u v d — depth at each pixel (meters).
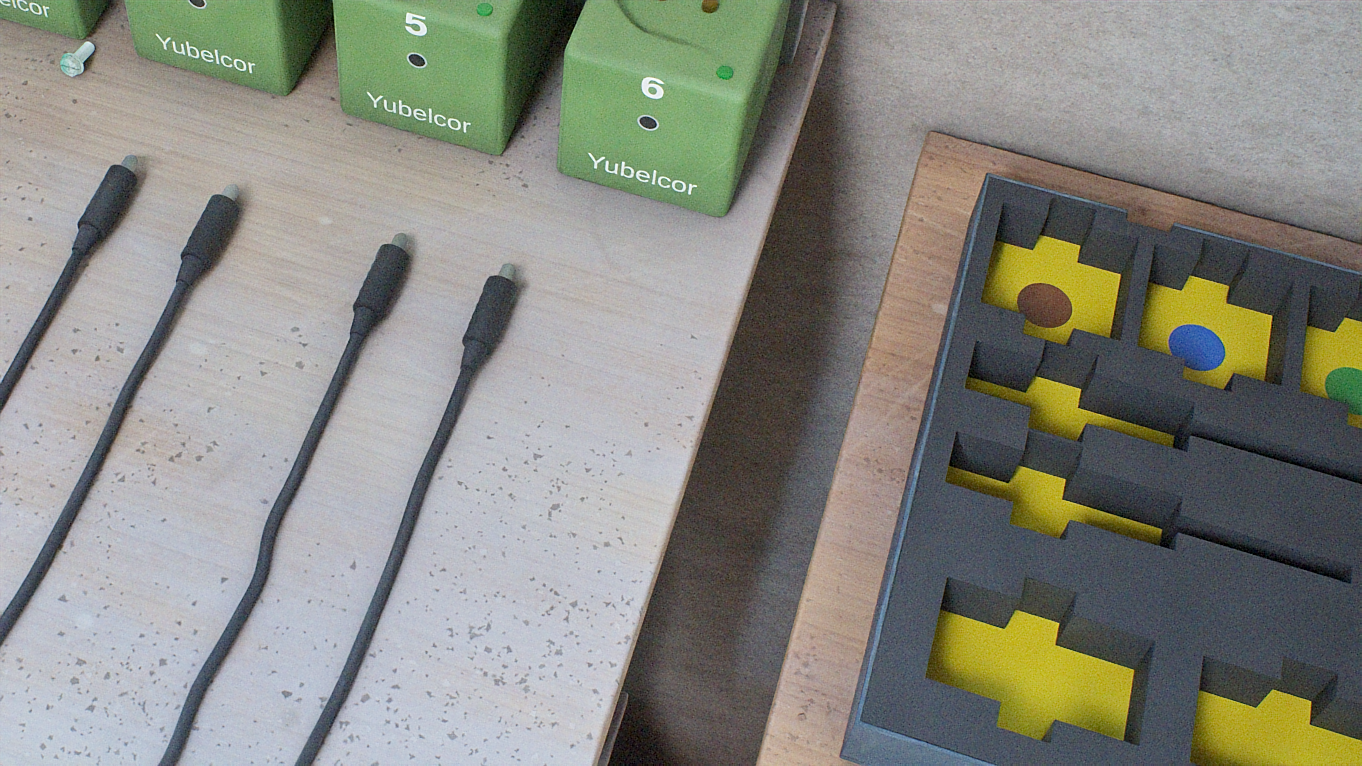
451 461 0.638
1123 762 0.608
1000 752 0.610
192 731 0.582
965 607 0.659
